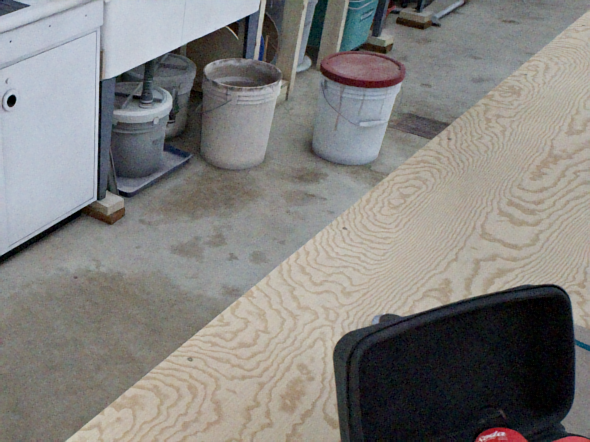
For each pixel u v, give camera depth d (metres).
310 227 2.792
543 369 0.816
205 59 3.539
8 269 2.646
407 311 1.012
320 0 3.882
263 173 3.124
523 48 4.120
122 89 3.138
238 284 2.533
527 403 0.823
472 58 4.031
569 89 1.556
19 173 2.449
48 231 2.805
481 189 1.254
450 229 1.163
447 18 4.541
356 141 3.088
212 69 3.165
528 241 1.131
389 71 3.005
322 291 1.052
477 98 3.632
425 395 0.786
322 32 3.866
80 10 2.339
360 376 0.762
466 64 3.969
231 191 3.017
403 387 0.778
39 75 2.339
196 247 2.714
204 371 0.934
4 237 2.489
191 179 3.104
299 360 0.944
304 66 3.795
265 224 2.819
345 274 1.082
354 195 2.962
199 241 2.744
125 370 2.223
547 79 1.599
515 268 1.079
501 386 0.811
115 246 2.736
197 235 2.775
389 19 4.561
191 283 2.546
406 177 1.294
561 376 0.799
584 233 1.143
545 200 1.220
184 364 0.945
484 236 1.145
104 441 0.850
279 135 3.392
